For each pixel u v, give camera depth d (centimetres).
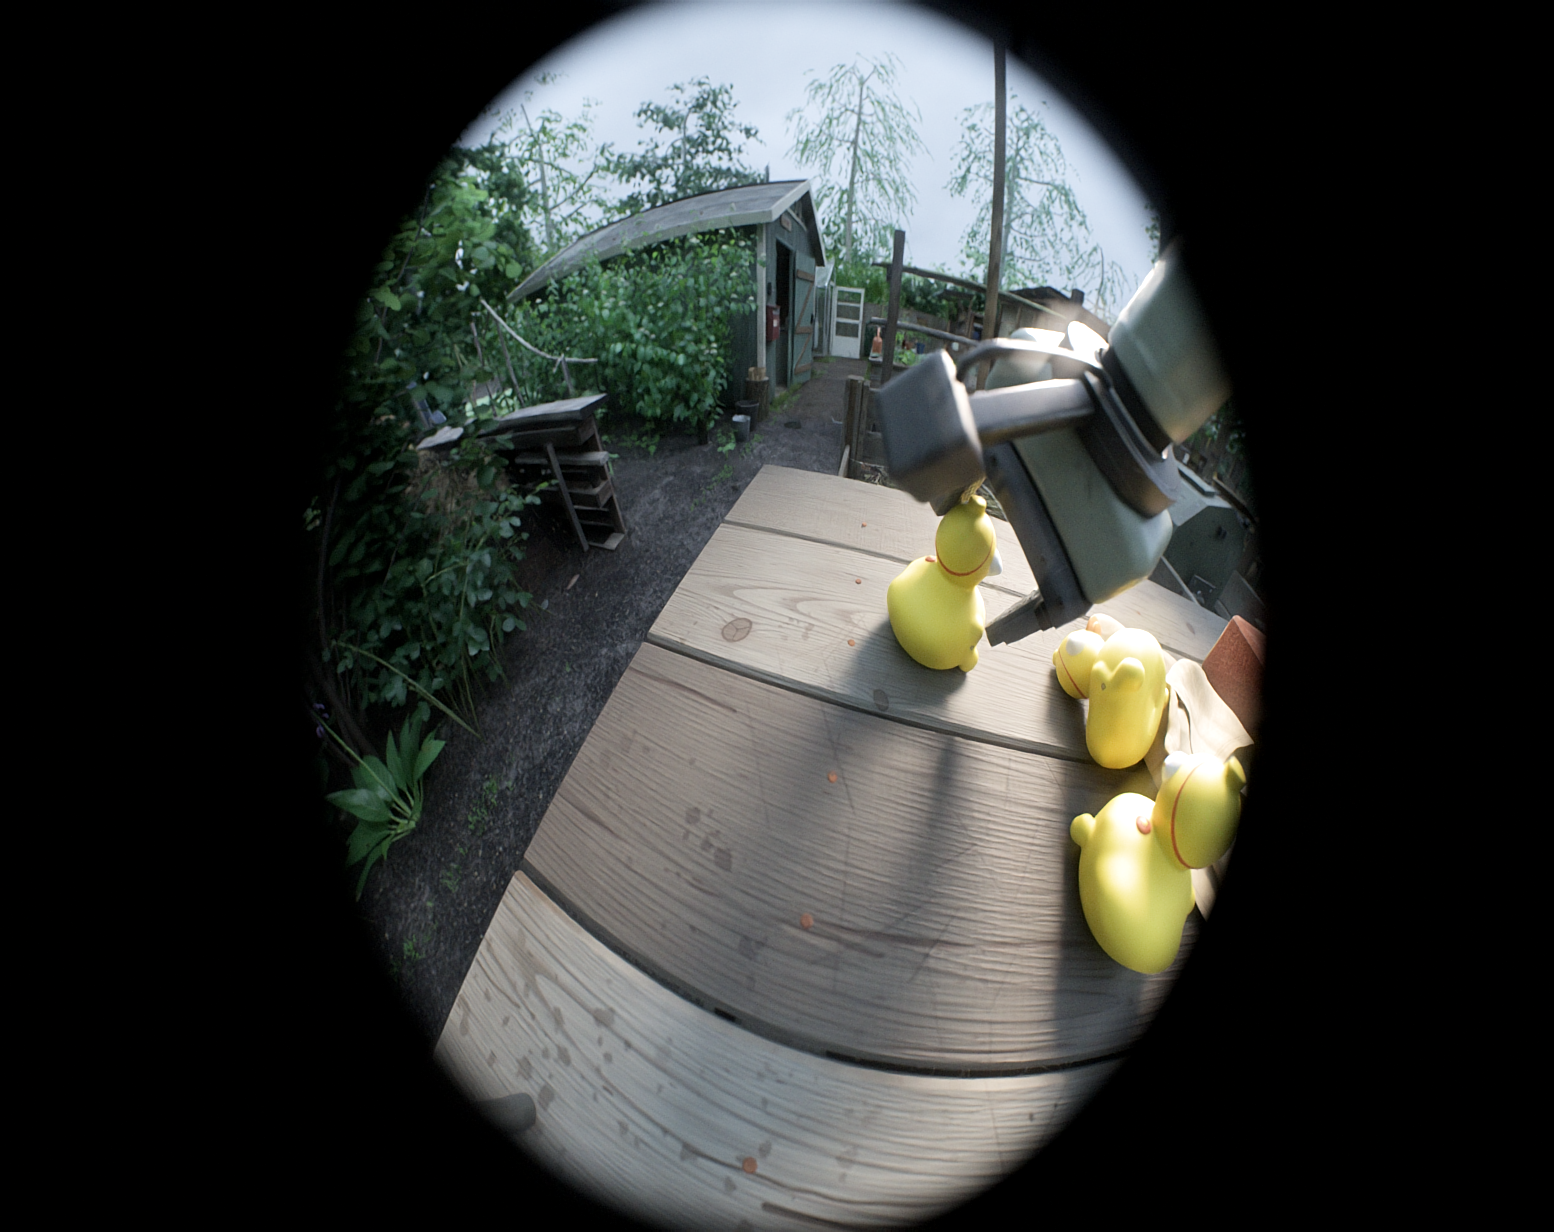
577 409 142.8
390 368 70.4
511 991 8.2
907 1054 8.2
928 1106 6.7
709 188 975.1
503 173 258.6
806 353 565.8
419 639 105.2
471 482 158.4
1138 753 11.9
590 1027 8.2
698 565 27.8
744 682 20.0
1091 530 8.8
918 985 9.8
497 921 9.8
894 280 112.2
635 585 181.7
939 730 18.3
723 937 11.4
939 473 7.5
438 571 111.4
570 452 175.0
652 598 175.5
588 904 11.5
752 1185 5.3
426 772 94.5
